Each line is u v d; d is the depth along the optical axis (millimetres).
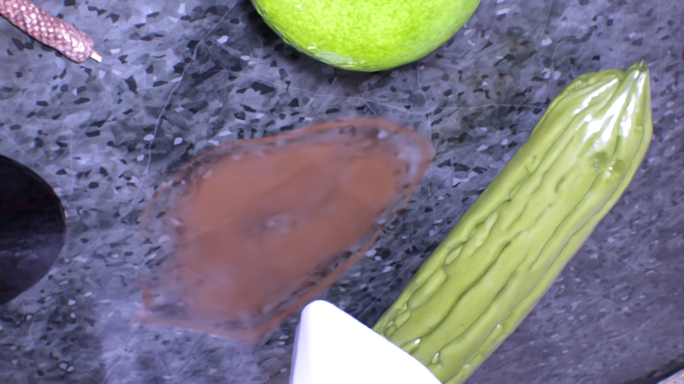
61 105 341
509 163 396
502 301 404
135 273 406
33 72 330
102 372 444
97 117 348
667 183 445
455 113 386
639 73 368
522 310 410
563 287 480
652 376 558
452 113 386
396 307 433
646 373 554
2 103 335
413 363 111
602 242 463
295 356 106
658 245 475
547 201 381
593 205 380
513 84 383
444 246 413
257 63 349
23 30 311
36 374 435
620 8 369
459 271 404
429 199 416
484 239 398
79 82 337
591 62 384
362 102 372
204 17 331
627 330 519
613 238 463
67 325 418
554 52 376
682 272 495
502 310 406
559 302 487
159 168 371
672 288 502
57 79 334
